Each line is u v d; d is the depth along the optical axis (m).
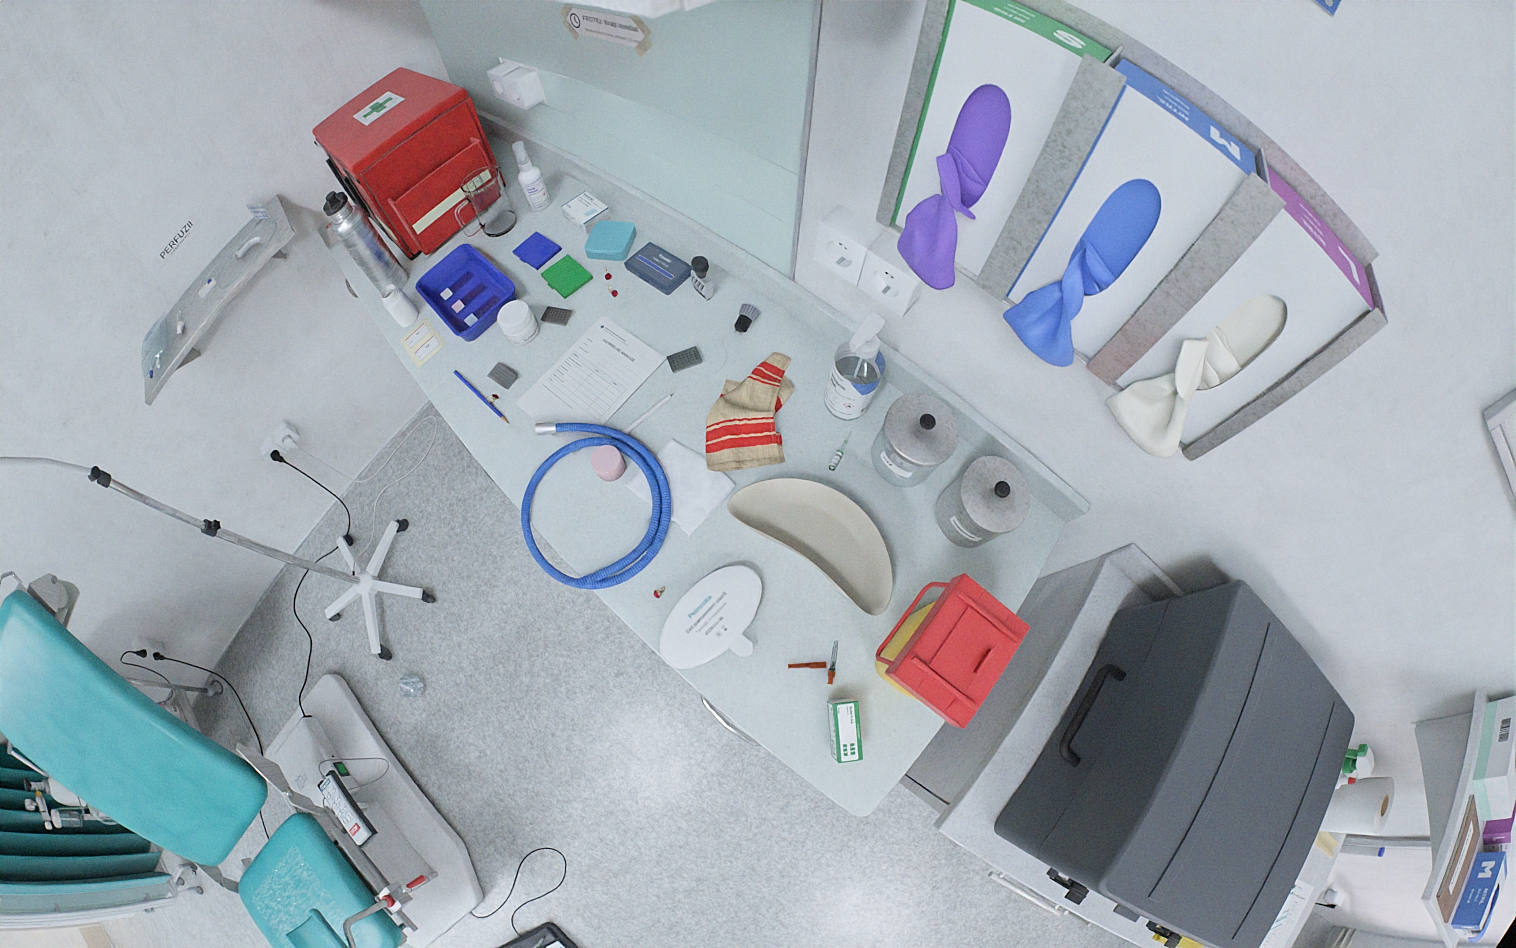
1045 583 0.851
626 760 1.320
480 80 0.955
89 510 0.623
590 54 0.662
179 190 0.592
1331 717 0.298
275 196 0.845
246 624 1.397
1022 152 0.320
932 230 0.430
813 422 0.765
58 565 0.515
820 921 1.096
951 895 1.108
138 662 0.884
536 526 0.700
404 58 0.901
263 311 0.998
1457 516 0.144
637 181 0.881
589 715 1.373
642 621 0.649
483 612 1.491
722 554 0.687
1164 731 0.366
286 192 0.870
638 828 1.231
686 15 0.496
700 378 0.796
